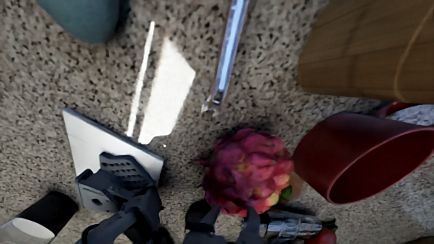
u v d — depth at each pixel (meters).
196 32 0.125
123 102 0.164
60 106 0.168
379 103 0.161
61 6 0.092
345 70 0.099
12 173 0.239
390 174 0.151
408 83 0.073
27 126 0.184
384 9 0.075
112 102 0.164
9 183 0.255
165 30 0.125
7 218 0.332
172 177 0.240
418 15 0.064
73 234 0.381
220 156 0.153
